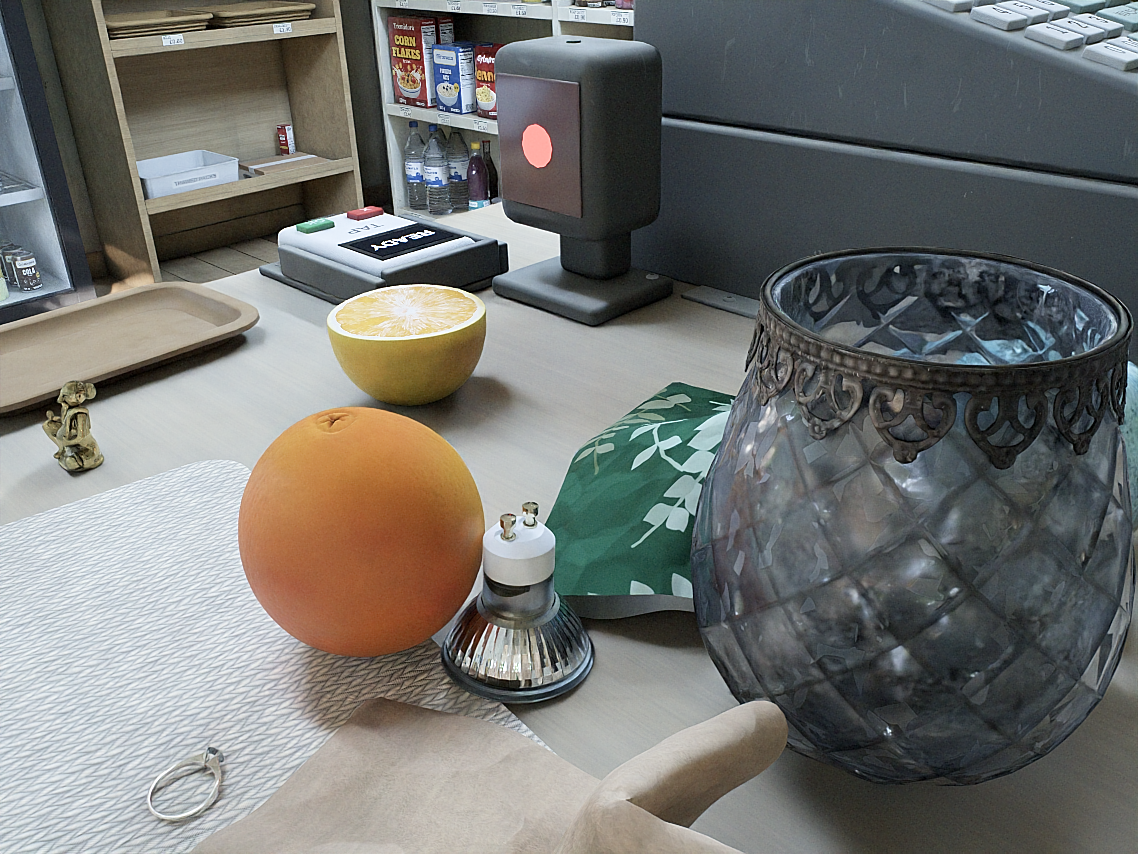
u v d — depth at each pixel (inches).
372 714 11.74
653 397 19.14
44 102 107.94
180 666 12.79
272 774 11.15
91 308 23.52
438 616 12.03
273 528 11.28
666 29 23.73
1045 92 18.37
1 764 11.37
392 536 11.20
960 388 8.31
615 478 15.14
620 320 23.40
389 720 11.58
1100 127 17.93
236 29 128.41
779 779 11.08
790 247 22.92
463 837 9.90
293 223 160.24
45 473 17.55
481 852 9.72
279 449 11.72
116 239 135.03
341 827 10.32
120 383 20.86
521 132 22.59
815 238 22.38
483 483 16.91
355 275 23.59
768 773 11.16
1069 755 11.30
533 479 17.00
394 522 11.22
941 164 19.83
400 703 11.95
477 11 123.05
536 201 23.02
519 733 11.26
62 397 17.22
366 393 19.13
